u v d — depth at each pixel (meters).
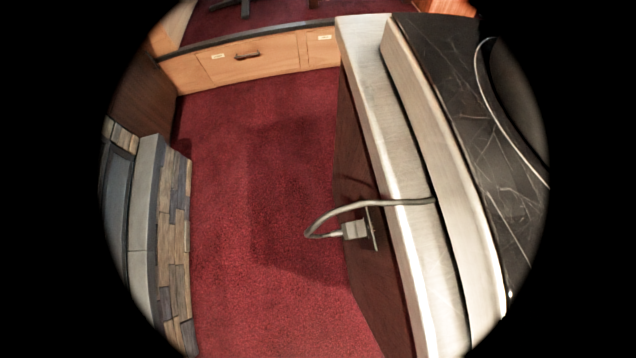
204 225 1.066
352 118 0.332
